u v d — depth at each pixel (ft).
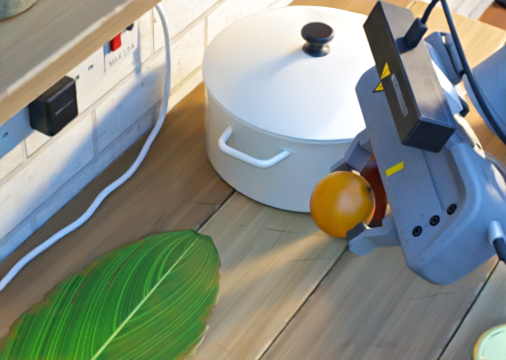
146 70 4.009
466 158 2.302
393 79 2.272
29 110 3.235
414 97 2.182
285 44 3.862
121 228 3.766
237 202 3.885
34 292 3.527
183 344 3.308
